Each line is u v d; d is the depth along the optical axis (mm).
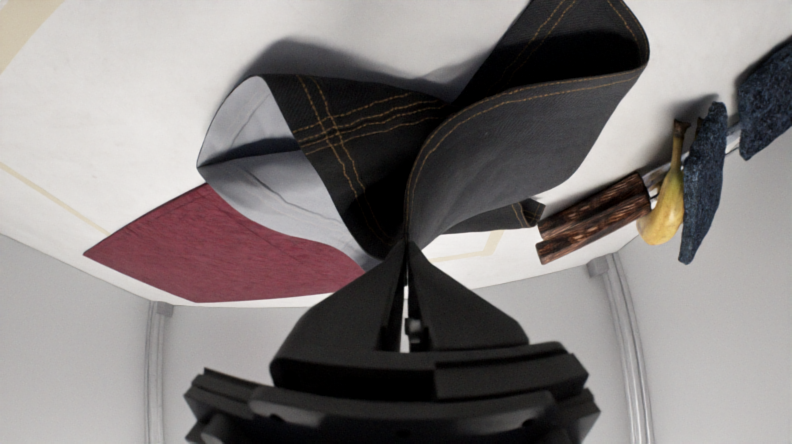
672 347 298
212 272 342
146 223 210
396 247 115
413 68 127
